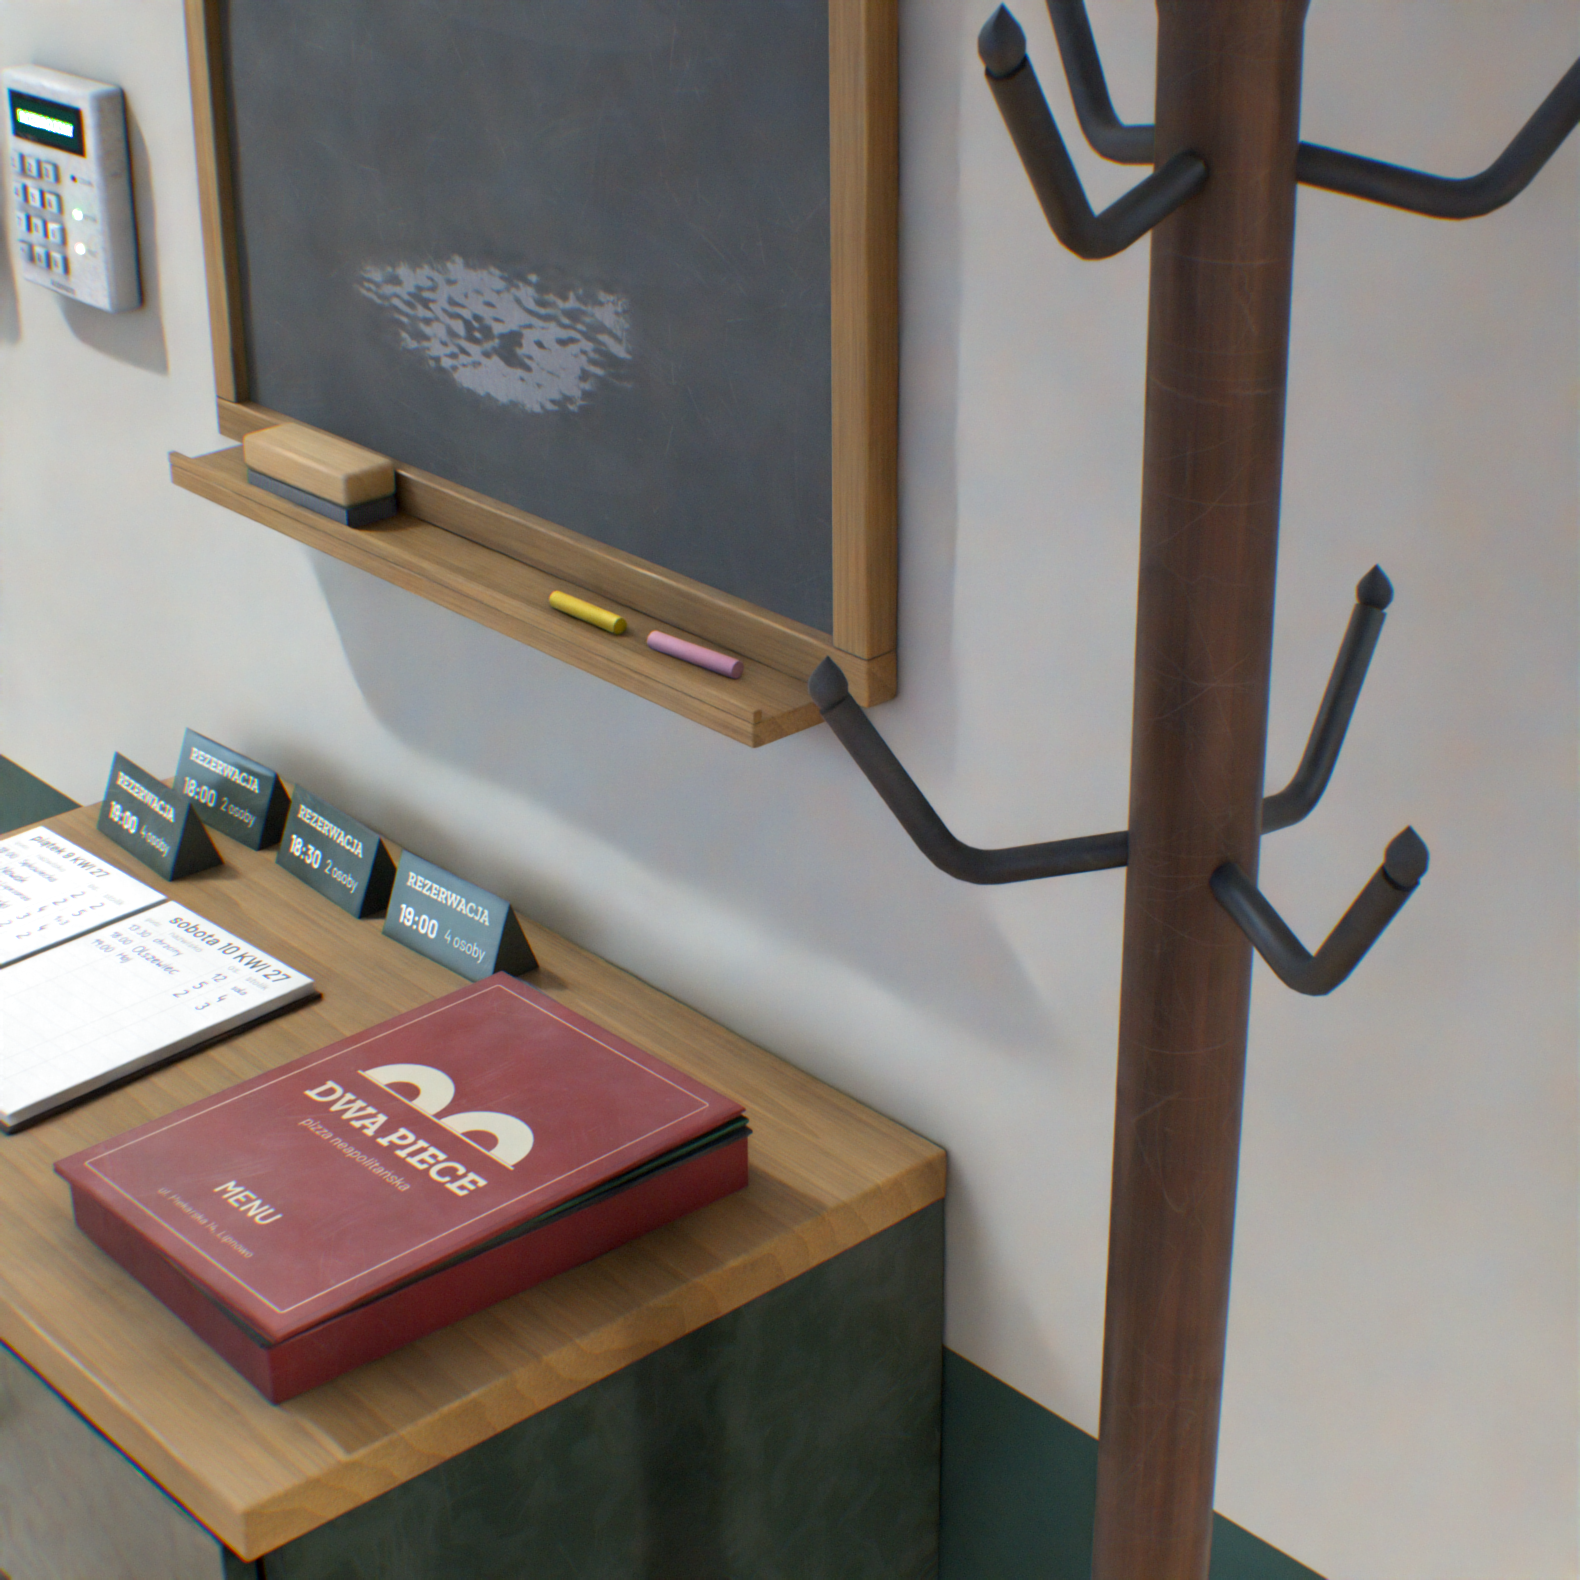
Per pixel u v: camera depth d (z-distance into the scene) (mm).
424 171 1640
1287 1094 1354
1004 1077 1506
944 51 1322
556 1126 1484
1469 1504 1340
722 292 1474
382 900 1807
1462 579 1189
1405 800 1247
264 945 1770
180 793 1943
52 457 2122
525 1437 1401
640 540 1588
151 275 1933
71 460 2100
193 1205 1421
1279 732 1291
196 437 1949
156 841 1863
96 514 2094
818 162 1391
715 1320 1470
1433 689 1218
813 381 1442
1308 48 1167
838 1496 1589
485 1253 1414
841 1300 1535
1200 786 894
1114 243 784
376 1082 1525
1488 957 1237
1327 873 1294
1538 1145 1246
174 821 1849
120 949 1743
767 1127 1577
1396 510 1205
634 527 1589
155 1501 1360
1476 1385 1315
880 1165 1541
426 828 1870
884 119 1350
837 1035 1604
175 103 1846
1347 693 981
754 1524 1546
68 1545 1473
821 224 1403
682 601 1558
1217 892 903
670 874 1680
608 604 1603
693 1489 1501
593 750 1702
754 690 1493
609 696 1673
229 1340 1375
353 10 1646
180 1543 1353
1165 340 844
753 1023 1661
